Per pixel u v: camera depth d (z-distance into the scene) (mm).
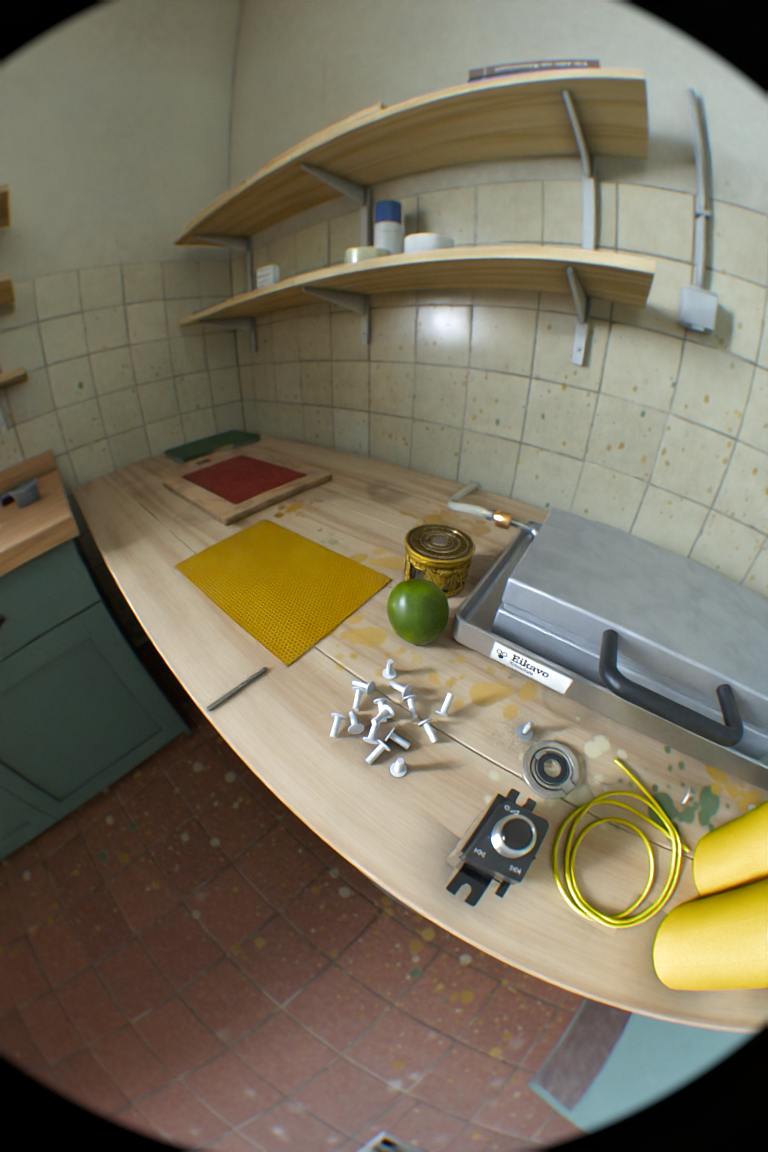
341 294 687
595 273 306
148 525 632
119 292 746
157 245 747
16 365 597
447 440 831
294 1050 255
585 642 295
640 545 378
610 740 259
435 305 666
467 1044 258
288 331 986
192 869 657
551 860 179
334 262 752
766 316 231
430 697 324
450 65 237
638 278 265
